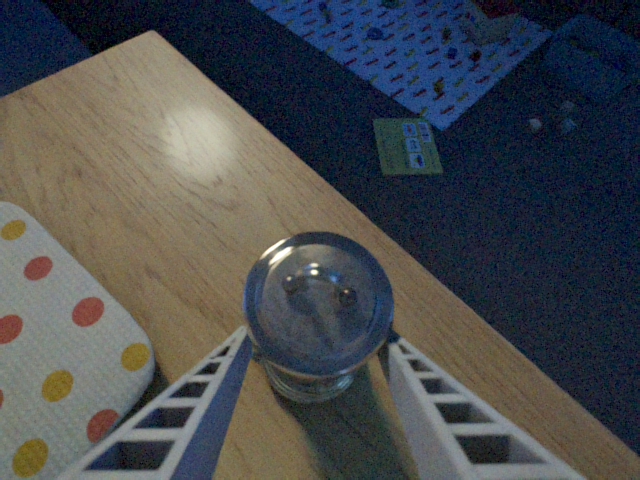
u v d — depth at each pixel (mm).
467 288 1058
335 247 125
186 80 308
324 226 246
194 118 288
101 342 189
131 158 268
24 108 288
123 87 302
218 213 248
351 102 1403
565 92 1468
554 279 1080
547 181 1252
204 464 77
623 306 1047
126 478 60
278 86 1432
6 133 275
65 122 282
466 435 70
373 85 1448
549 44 1612
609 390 939
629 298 1059
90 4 1646
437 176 1247
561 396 200
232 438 186
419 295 225
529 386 202
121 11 1628
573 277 1085
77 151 269
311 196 257
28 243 214
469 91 1440
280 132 1319
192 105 295
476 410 80
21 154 266
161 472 61
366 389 198
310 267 94
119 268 227
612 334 1008
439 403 82
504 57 1547
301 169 268
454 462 62
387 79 1459
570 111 1374
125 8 1640
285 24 1607
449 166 1270
